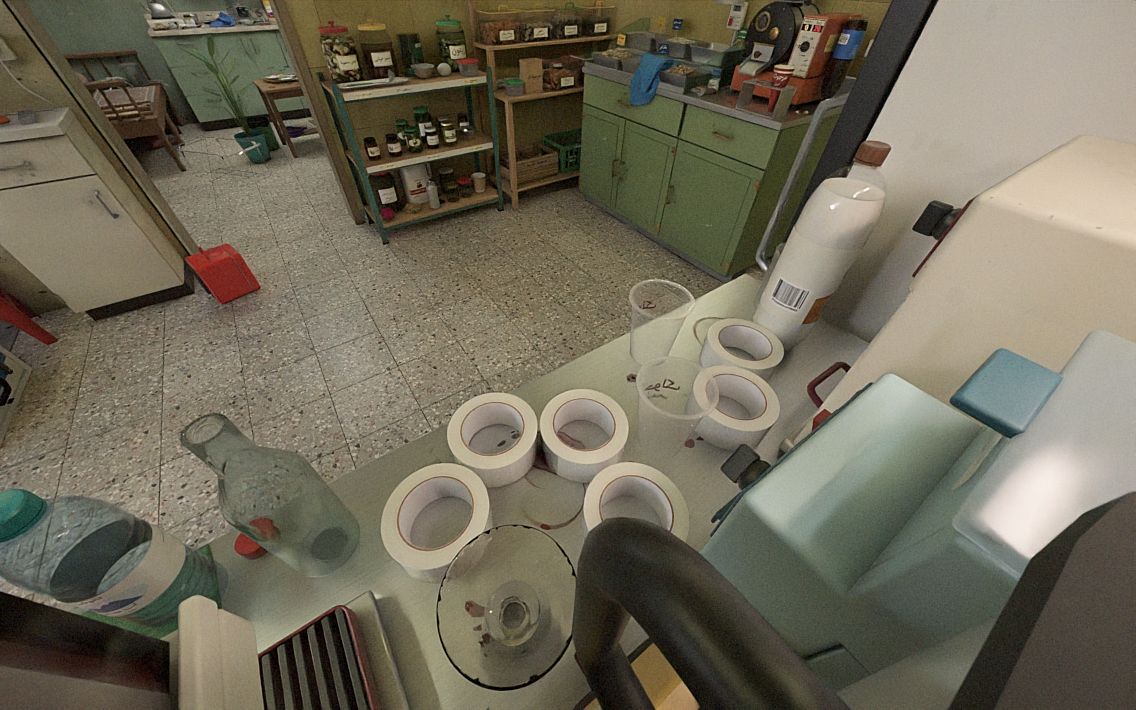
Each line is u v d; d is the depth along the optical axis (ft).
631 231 9.132
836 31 5.520
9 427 5.230
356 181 8.643
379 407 5.521
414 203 8.806
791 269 1.867
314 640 1.125
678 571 0.247
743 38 6.825
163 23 12.086
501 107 9.508
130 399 5.577
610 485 1.487
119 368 5.987
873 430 0.916
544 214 9.692
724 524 0.900
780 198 2.581
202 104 13.285
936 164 1.866
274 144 12.553
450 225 9.251
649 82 6.903
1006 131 1.652
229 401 5.568
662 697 0.733
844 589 0.687
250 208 9.757
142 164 11.689
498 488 1.627
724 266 7.287
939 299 1.071
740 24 6.887
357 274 7.802
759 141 5.903
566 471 1.608
